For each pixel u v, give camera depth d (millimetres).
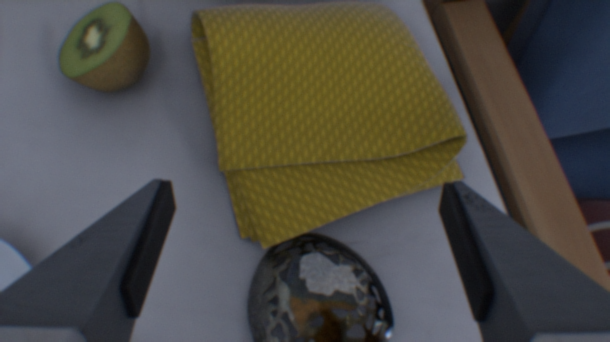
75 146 295
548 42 595
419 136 280
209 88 296
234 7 289
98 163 292
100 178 288
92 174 289
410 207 299
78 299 78
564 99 650
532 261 87
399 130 285
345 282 255
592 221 654
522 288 81
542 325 73
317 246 284
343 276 256
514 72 612
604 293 79
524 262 86
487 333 89
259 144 279
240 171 278
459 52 620
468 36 628
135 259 92
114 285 84
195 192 290
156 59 325
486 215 99
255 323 251
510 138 573
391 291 277
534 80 639
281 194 275
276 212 271
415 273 282
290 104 285
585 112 688
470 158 316
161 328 258
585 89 643
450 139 281
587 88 642
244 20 278
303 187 277
